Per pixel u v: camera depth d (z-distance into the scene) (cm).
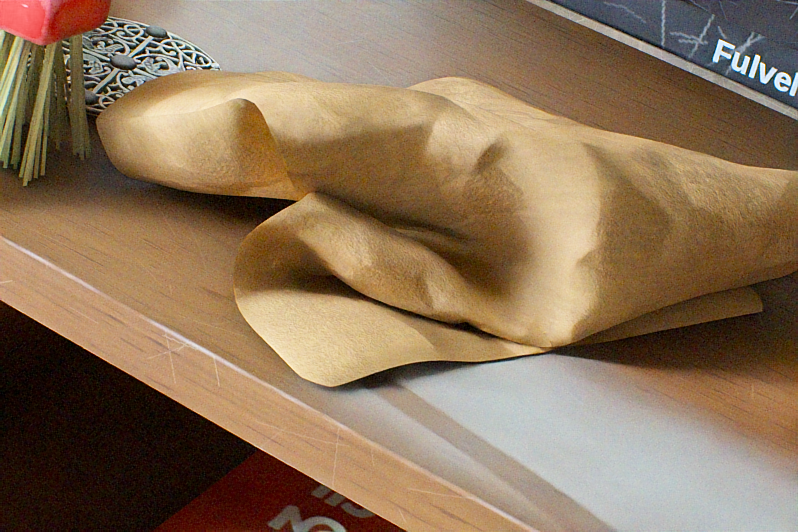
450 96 57.5
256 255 47.9
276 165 48.4
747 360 51.8
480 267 50.6
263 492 68.7
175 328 46.4
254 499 68.2
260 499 68.3
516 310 49.9
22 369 74.1
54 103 52.6
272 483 69.4
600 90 66.5
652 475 45.6
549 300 49.5
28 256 48.0
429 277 48.3
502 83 65.0
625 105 65.9
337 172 47.3
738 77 54.8
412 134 46.9
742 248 50.7
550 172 47.5
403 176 47.8
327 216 47.2
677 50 55.5
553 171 47.5
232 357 45.9
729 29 54.5
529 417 46.6
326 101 46.5
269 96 46.3
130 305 46.9
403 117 46.8
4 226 48.8
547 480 44.4
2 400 72.9
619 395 48.6
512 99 57.6
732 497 45.4
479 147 47.2
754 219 50.8
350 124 46.4
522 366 48.7
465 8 70.6
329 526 67.9
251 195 50.7
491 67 66.0
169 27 62.6
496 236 50.0
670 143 63.8
